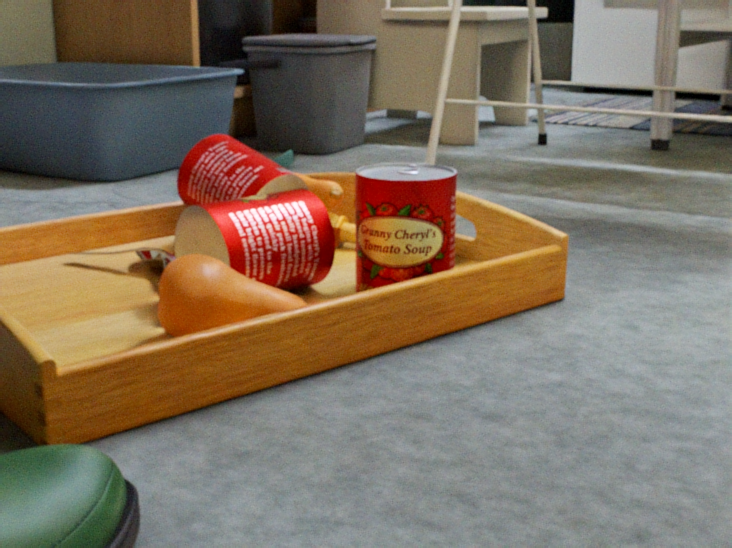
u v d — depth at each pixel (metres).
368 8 1.842
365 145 1.826
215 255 0.791
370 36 1.769
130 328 0.772
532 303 0.871
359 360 0.748
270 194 0.844
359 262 0.842
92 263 0.959
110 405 0.614
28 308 0.820
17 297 0.850
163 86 1.491
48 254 0.980
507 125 2.114
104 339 0.747
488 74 2.112
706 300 0.898
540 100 1.790
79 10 1.873
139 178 1.498
